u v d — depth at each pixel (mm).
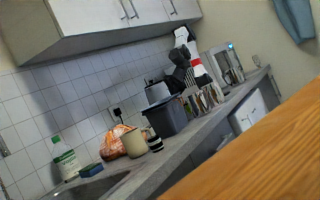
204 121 1365
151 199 962
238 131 1614
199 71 1865
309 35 2255
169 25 2267
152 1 2008
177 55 1574
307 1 2276
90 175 1281
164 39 2651
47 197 1263
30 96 1457
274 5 2341
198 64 1866
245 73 2563
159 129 1369
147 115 1366
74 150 1553
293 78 2482
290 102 687
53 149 1461
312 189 317
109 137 1449
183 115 1467
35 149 1390
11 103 1371
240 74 2046
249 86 1924
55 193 1270
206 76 1848
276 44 2472
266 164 426
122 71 2059
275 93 2523
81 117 1657
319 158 375
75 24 1377
